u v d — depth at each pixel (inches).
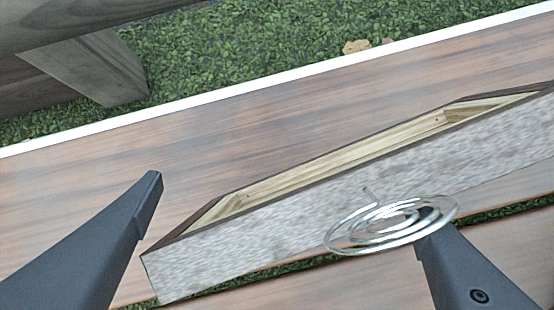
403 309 9.57
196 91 33.47
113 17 19.11
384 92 10.65
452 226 4.87
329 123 10.58
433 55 10.76
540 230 9.72
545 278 9.51
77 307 3.67
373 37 33.45
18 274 3.93
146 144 10.78
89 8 18.01
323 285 9.79
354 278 9.78
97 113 33.65
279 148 10.53
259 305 9.79
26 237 10.49
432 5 33.67
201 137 10.72
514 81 10.49
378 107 10.58
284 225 4.86
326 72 10.87
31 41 19.29
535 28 10.73
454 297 4.00
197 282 5.02
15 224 10.58
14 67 26.50
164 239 5.66
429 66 10.71
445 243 4.60
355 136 10.47
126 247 4.62
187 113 10.88
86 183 10.67
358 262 9.85
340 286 9.76
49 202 10.64
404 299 9.61
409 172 4.68
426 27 33.33
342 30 33.74
